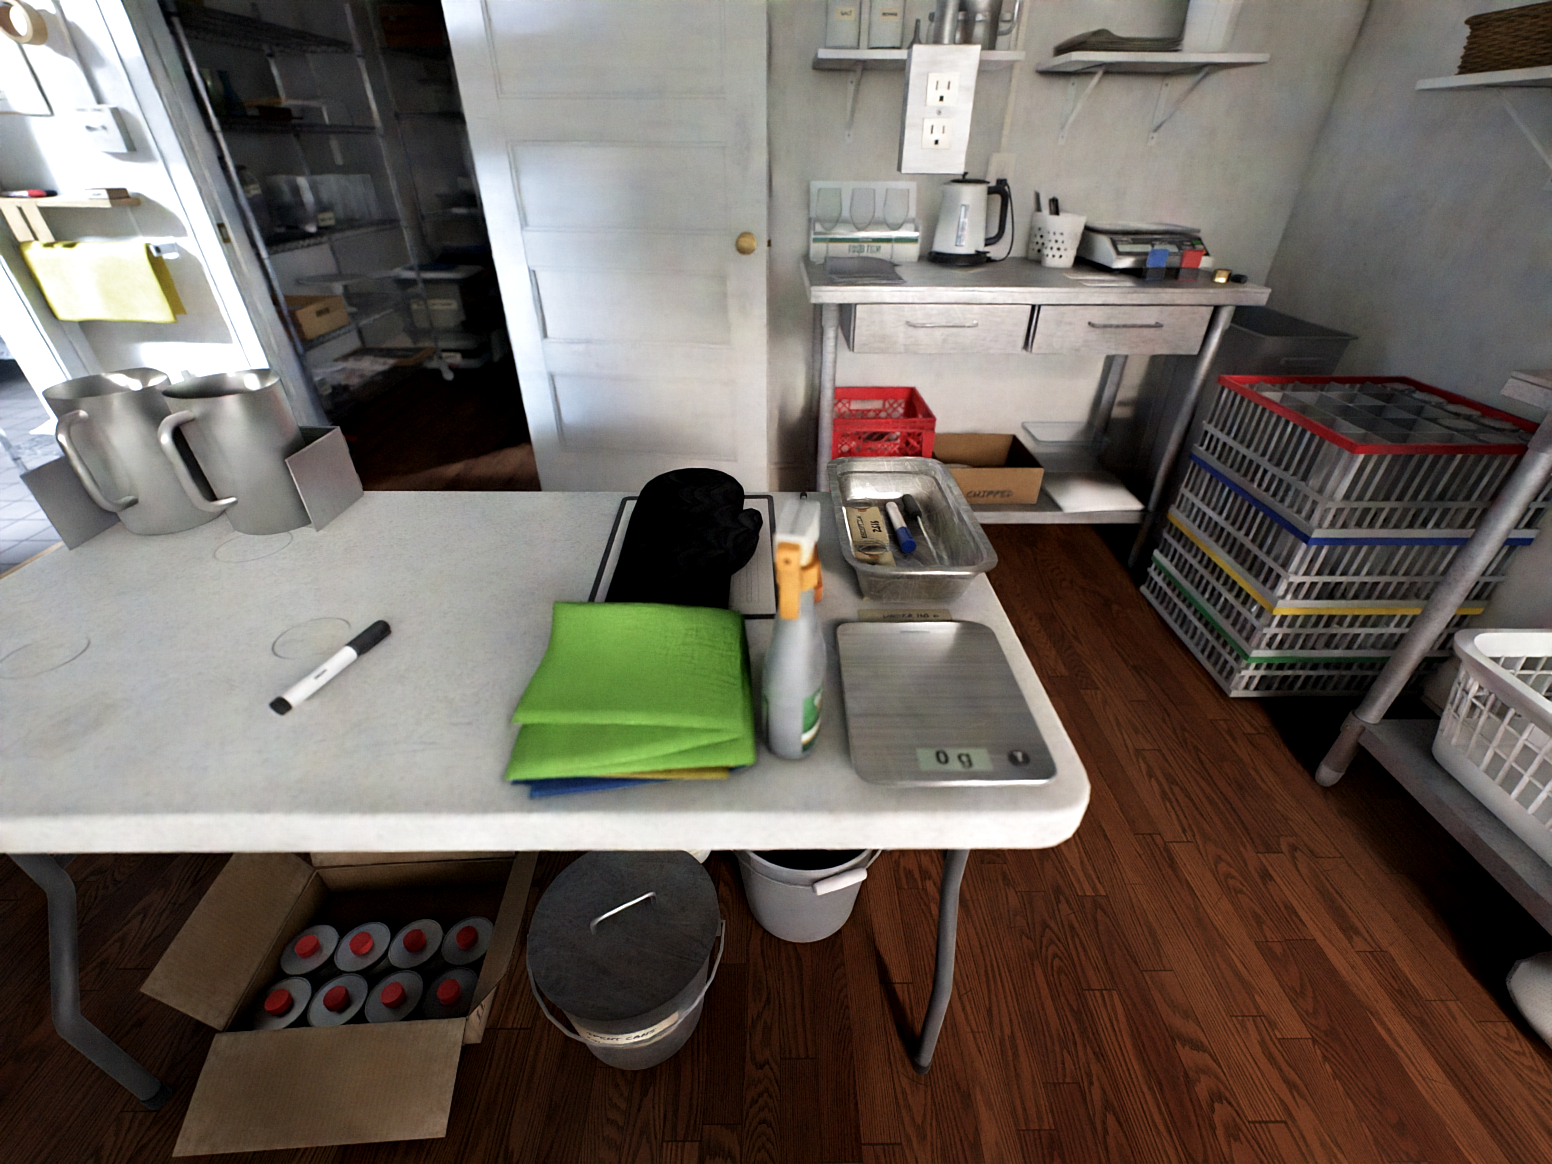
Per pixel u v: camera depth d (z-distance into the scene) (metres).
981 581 0.825
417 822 0.532
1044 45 1.938
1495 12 1.305
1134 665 1.841
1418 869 1.323
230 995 1.021
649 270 2.139
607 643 0.643
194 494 0.817
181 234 2.181
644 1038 0.939
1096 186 2.133
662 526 0.823
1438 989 1.133
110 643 0.711
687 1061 1.036
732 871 1.309
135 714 0.623
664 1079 1.016
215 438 0.827
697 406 2.374
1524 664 1.505
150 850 0.546
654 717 0.567
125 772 0.566
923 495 0.990
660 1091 1.003
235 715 0.623
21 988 1.119
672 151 1.959
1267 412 1.590
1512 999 1.096
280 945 1.122
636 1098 0.995
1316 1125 0.974
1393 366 1.820
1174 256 1.908
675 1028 0.977
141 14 1.909
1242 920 1.232
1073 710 1.691
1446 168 1.678
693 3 1.769
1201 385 1.911
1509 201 1.535
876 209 2.135
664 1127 0.966
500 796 0.548
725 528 0.825
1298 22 1.915
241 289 2.274
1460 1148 0.952
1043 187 2.133
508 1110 0.982
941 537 0.897
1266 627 1.601
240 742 0.595
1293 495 1.516
